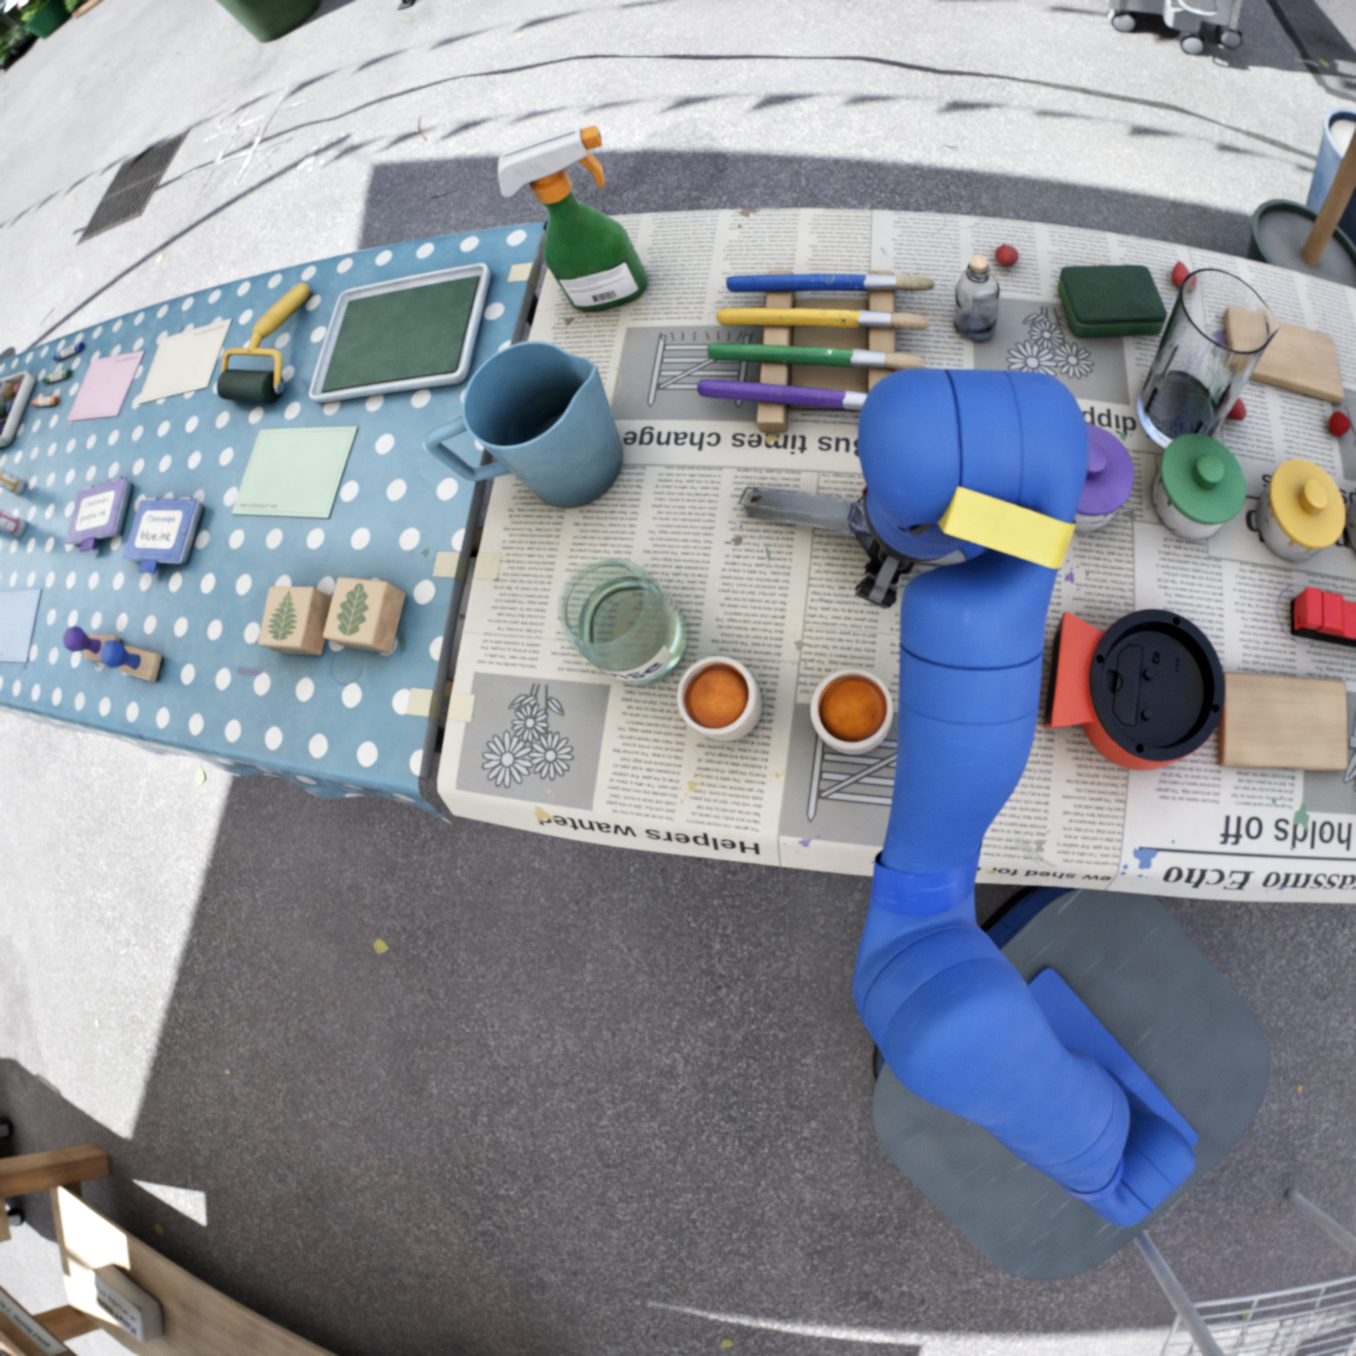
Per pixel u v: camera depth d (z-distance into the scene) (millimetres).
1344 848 564
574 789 736
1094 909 979
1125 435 680
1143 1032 928
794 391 720
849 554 720
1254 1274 998
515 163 625
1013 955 994
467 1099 1419
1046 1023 455
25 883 1806
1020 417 336
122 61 2944
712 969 1372
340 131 2078
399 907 1522
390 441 859
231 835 1646
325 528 857
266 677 839
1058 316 716
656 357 802
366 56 2172
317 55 2267
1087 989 960
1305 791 584
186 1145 1540
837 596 715
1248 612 625
